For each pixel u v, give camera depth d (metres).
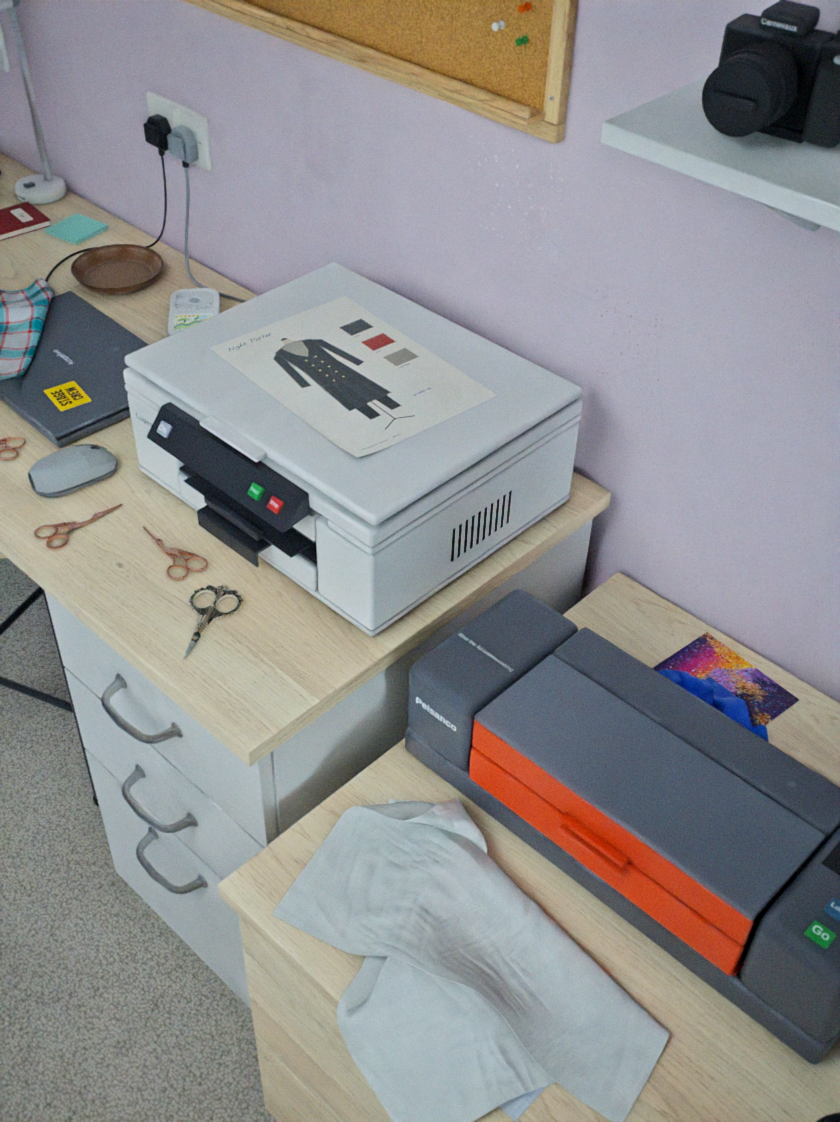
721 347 1.366
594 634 1.338
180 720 1.392
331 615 1.394
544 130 1.374
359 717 1.397
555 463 1.479
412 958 1.167
